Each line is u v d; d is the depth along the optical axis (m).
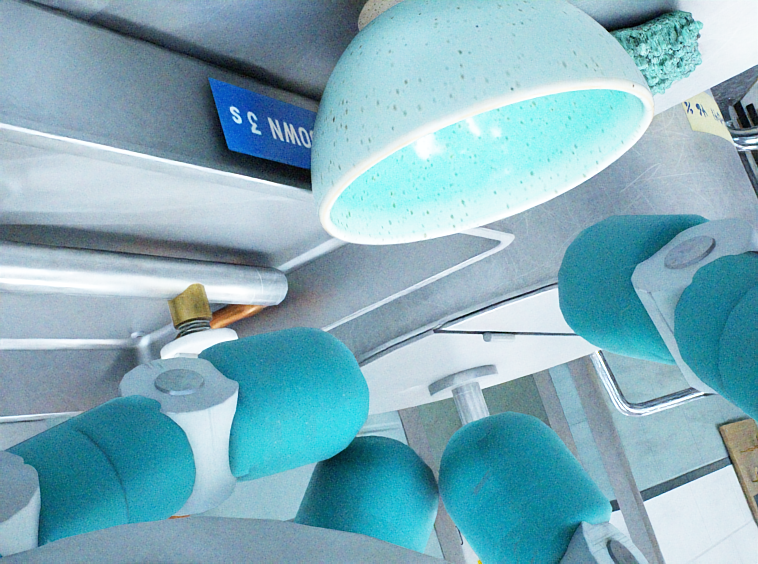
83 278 0.473
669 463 2.946
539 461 0.143
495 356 1.032
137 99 0.328
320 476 0.151
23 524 0.106
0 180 0.407
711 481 3.210
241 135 0.362
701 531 2.937
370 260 0.605
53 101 0.295
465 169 0.429
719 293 0.109
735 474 3.467
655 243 0.129
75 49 0.313
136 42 0.341
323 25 0.380
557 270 0.791
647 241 0.129
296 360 0.141
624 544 0.142
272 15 0.362
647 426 2.918
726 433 3.507
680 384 3.360
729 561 3.037
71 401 0.638
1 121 0.270
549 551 0.136
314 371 0.141
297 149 0.391
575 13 0.335
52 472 0.113
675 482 2.922
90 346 0.668
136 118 0.324
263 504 1.131
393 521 0.145
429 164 0.426
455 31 0.319
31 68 0.293
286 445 0.138
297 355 0.141
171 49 0.363
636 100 0.362
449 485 0.146
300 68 0.407
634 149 0.832
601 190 0.811
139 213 0.484
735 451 3.509
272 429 0.136
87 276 0.475
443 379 1.066
